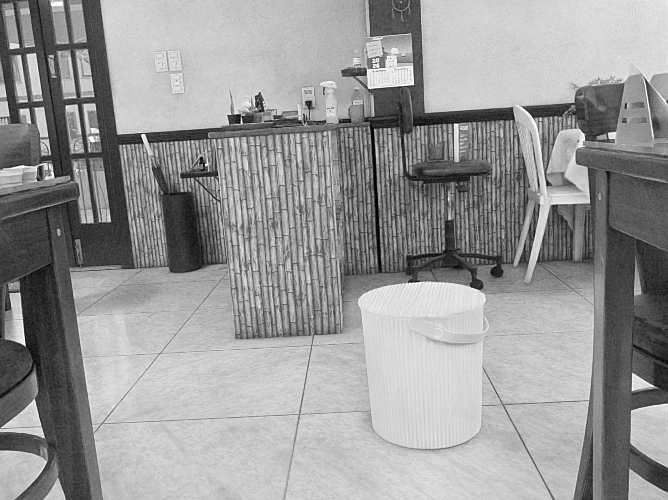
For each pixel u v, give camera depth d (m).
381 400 1.690
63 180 0.967
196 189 4.069
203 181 4.058
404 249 3.561
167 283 3.699
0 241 0.817
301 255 2.547
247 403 2.004
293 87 3.932
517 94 3.443
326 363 2.294
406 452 1.645
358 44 3.870
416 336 1.585
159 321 2.953
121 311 3.168
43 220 0.937
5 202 0.783
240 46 3.895
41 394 1.216
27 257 0.884
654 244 0.791
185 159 4.035
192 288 3.539
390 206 3.517
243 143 2.469
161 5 3.865
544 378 2.040
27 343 1.200
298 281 2.568
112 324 2.956
